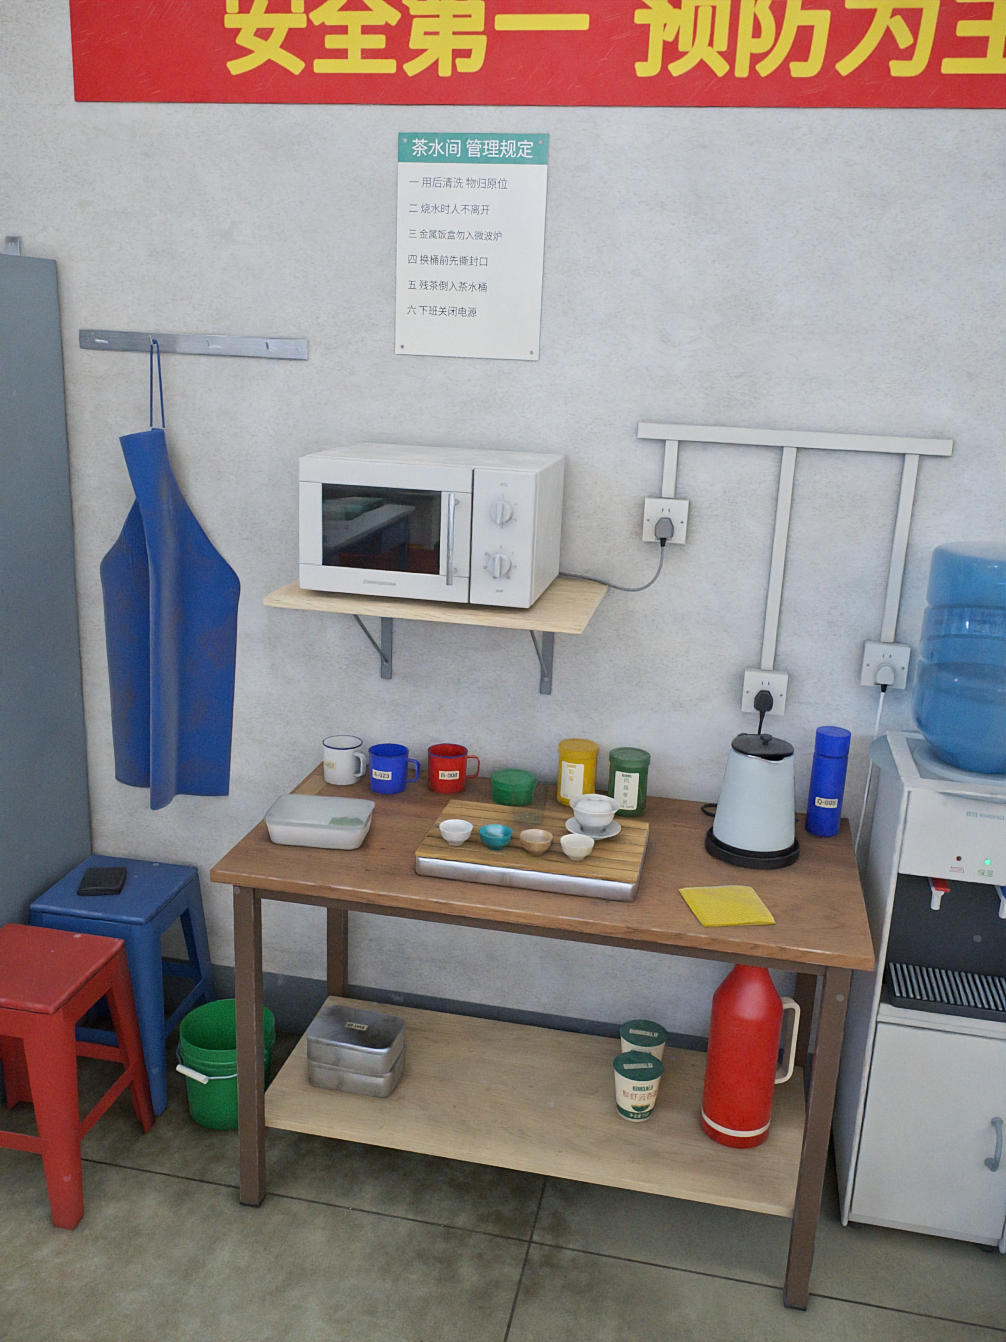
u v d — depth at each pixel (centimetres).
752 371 231.1
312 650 265.4
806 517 236.3
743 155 221.4
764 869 223.2
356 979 285.6
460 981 280.0
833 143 217.9
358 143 234.8
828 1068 202.5
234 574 263.9
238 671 270.4
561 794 249.4
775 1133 236.2
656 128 223.2
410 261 238.4
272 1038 260.5
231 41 234.1
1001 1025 218.0
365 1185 242.9
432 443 247.6
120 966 242.9
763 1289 220.8
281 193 240.3
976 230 216.9
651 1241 231.2
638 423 236.3
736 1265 226.2
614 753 244.9
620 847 219.2
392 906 212.2
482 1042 262.1
